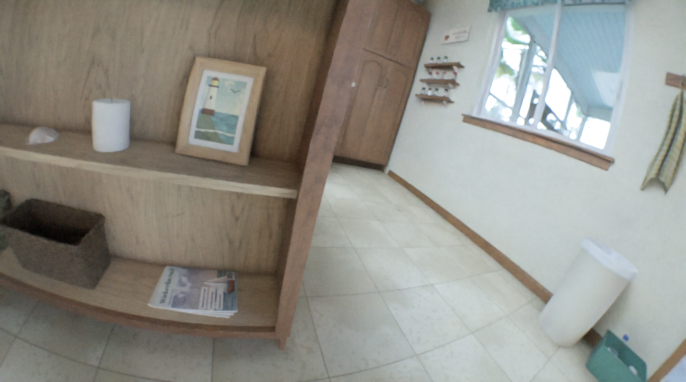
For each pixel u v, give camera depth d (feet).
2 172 0.659
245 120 1.271
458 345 2.163
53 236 1.060
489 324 2.550
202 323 1.339
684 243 1.028
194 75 1.123
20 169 0.782
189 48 1.155
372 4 0.863
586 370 1.594
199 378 1.207
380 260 3.560
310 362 1.694
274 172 1.384
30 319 0.631
